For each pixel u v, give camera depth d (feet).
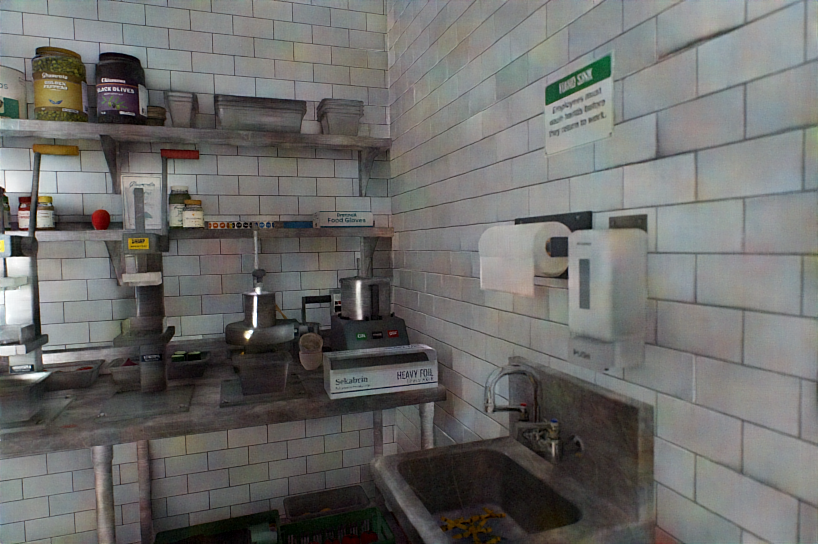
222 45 6.572
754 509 2.333
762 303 2.264
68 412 4.723
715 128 2.451
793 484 2.165
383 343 5.602
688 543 2.684
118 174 6.217
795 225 2.121
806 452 2.111
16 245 4.453
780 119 2.163
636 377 2.991
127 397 5.029
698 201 2.562
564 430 3.455
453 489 3.850
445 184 5.522
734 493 2.424
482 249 3.882
